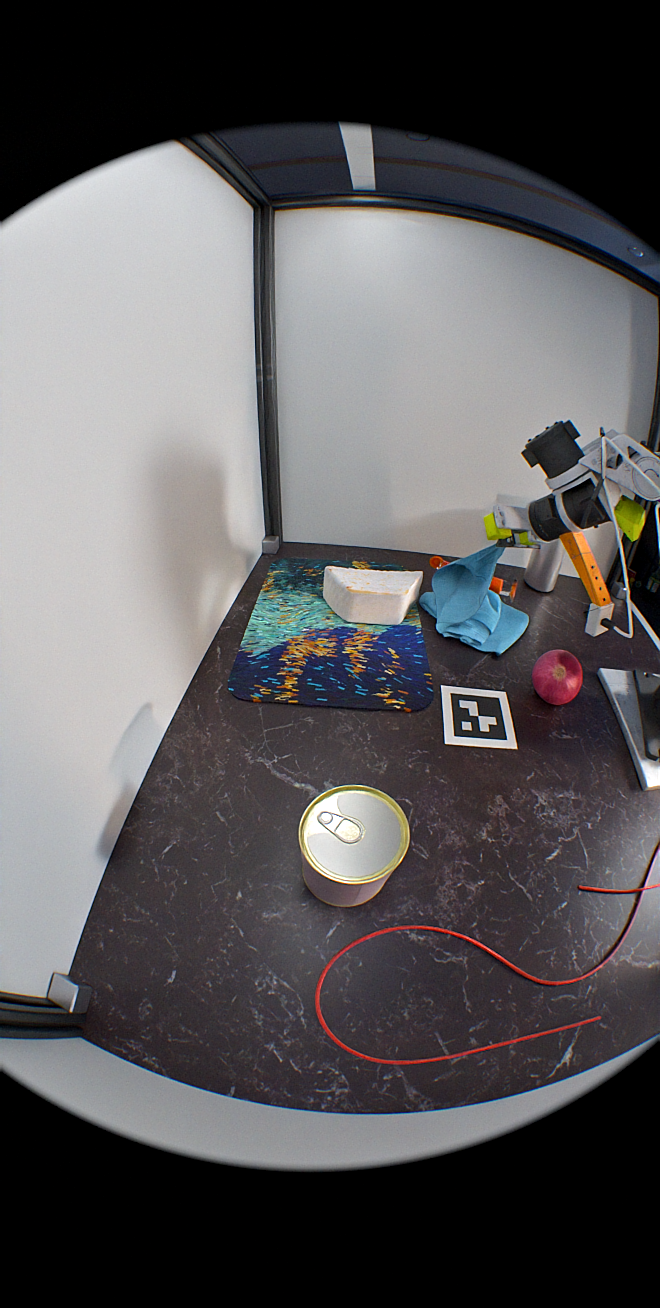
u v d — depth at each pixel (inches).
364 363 20.06
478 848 11.53
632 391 15.47
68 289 4.97
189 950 8.86
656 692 14.78
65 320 5.56
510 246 11.18
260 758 14.94
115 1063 4.51
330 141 8.78
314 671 18.60
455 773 14.13
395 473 25.05
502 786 13.44
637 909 7.86
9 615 6.93
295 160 12.59
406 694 17.36
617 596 24.69
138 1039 5.87
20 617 7.31
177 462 13.91
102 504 9.88
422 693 17.38
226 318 14.37
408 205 10.29
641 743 13.48
